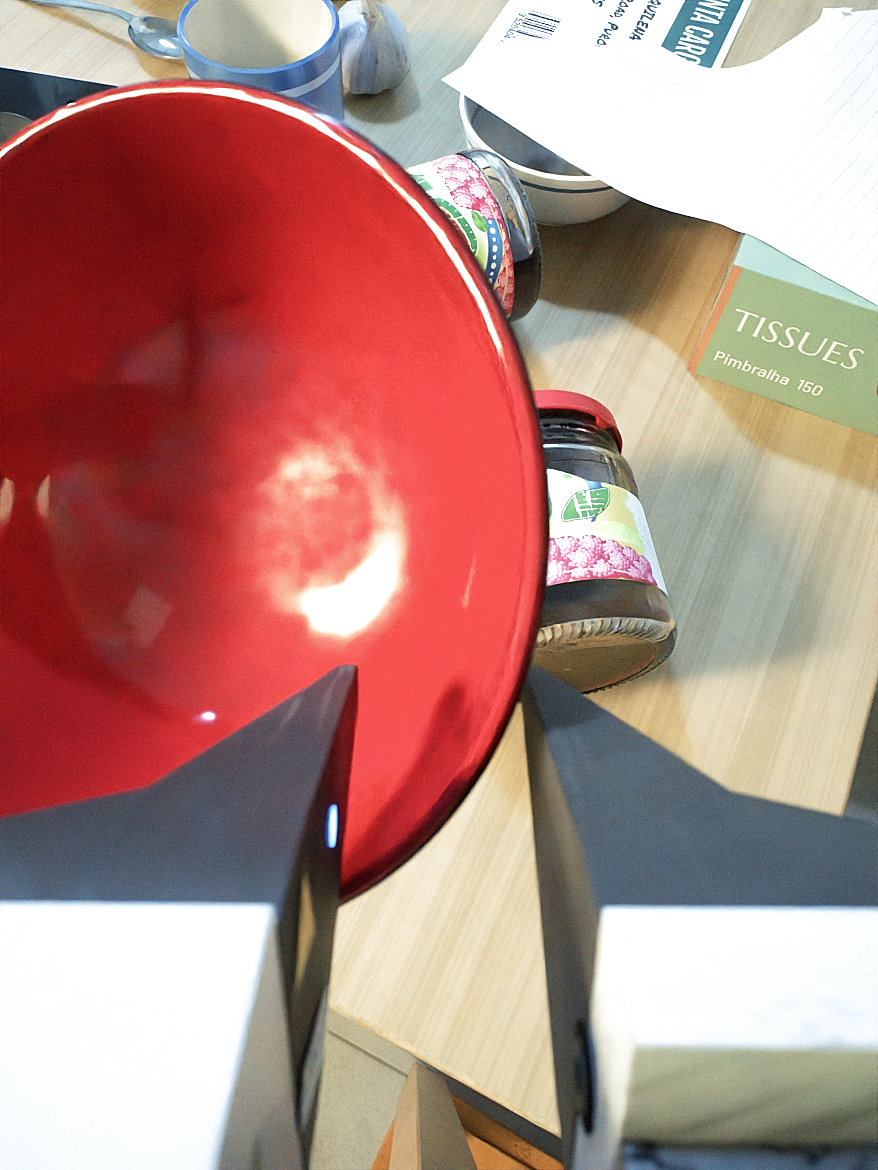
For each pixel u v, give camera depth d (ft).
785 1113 0.186
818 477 1.395
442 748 0.400
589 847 0.240
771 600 1.289
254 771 0.289
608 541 1.013
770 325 1.336
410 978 1.039
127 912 0.207
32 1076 0.170
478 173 1.292
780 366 1.395
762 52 1.923
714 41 1.925
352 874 0.351
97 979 0.190
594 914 0.219
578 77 1.546
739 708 1.209
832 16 1.566
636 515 1.074
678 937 0.201
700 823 0.254
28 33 1.880
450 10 1.963
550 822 0.306
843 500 1.375
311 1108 0.270
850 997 0.187
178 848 0.238
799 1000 0.186
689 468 1.396
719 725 1.197
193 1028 0.180
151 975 0.191
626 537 1.032
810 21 1.983
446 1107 2.160
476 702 0.395
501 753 1.170
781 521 1.354
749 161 1.393
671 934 0.202
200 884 0.226
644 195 1.396
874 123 1.429
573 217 1.524
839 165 1.375
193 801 0.267
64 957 0.195
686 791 0.276
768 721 1.202
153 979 0.190
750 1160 0.187
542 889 0.328
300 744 0.313
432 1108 1.969
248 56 1.566
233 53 1.547
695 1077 0.181
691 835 0.247
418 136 1.756
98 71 1.825
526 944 1.061
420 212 0.314
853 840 0.245
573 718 0.341
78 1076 0.170
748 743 1.186
